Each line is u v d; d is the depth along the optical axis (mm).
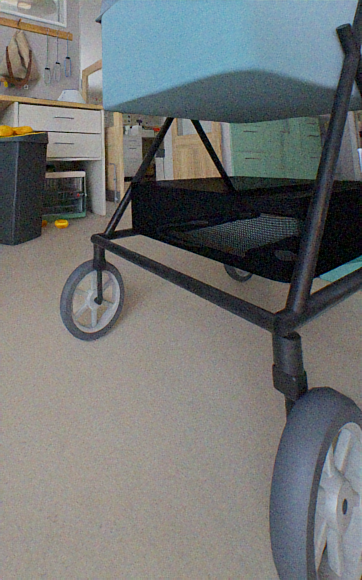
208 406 401
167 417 385
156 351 517
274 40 339
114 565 245
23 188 1211
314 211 318
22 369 475
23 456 336
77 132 1766
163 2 416
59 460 331
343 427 238
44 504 289
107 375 460
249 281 807
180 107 546
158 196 502
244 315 282
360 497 251
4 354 513
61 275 860
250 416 385
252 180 741
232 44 324
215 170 2336
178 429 368
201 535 264
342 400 244
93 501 291
